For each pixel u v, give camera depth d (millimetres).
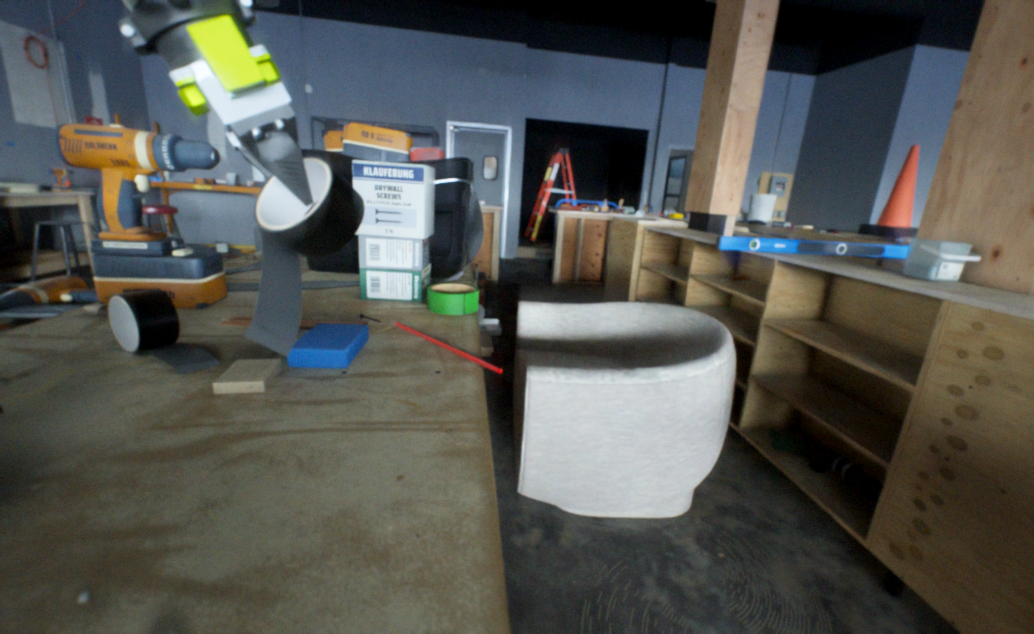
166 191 6323
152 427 366
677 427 1328
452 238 979
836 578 1412
